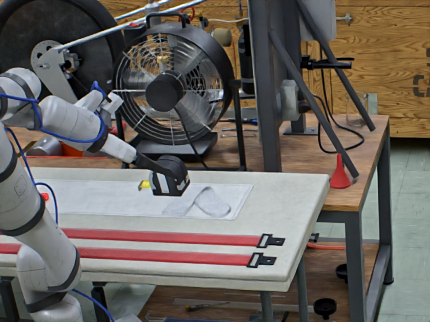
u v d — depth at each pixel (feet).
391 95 13.402
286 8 9.001
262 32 7.978
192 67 8.088
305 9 9.027
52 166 9.102
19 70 5.244
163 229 7.016
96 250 6.743
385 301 10.542
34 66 8.966
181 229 7.008
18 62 9.029
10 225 4.840
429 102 13.380
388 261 10.719
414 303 10.490
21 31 8.866
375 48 13.098
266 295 6.782
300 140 9.468
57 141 9.593
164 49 13.483
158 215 7.215
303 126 9.574
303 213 7.187
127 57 8.288
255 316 9.238
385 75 13.270
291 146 9.339
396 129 13.640
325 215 8.258
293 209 7.251
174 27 7.941
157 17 8.391
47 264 5.178
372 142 9.371
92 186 7.721
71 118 5.515
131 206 7.367
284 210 7.240
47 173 7.999
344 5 12.857
